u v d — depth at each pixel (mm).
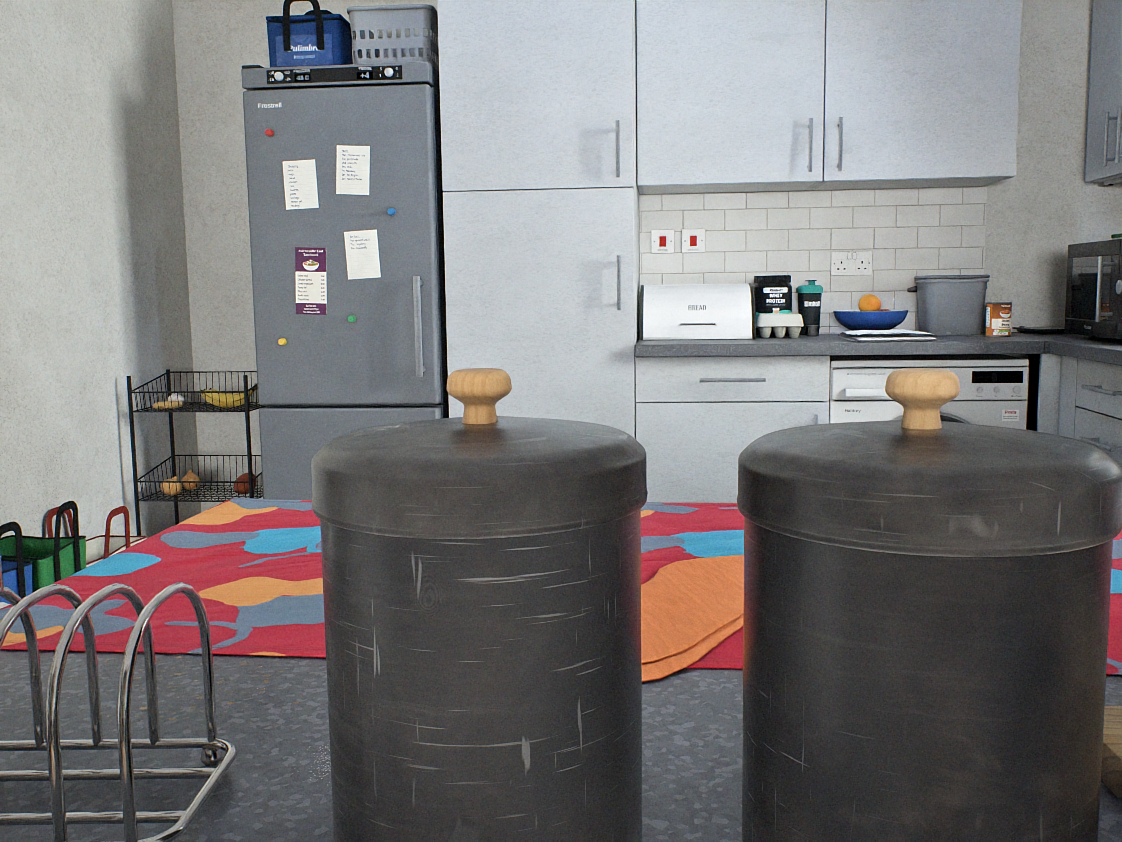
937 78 3263
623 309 3203
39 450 3003
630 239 3175
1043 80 3542
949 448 256
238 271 3911
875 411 3207
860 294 3680
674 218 3714
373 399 3278
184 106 3855
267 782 363
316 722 414
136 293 3553
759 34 3301
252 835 328
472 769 270
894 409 3200
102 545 3259
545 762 274
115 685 456
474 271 3236
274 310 3275
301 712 424
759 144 3343
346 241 3223
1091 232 3586
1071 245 3157
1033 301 3633
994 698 242
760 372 3184
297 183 3217
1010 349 3062
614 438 295
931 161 3295
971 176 3289
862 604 248
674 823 331
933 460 247
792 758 267
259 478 4003
